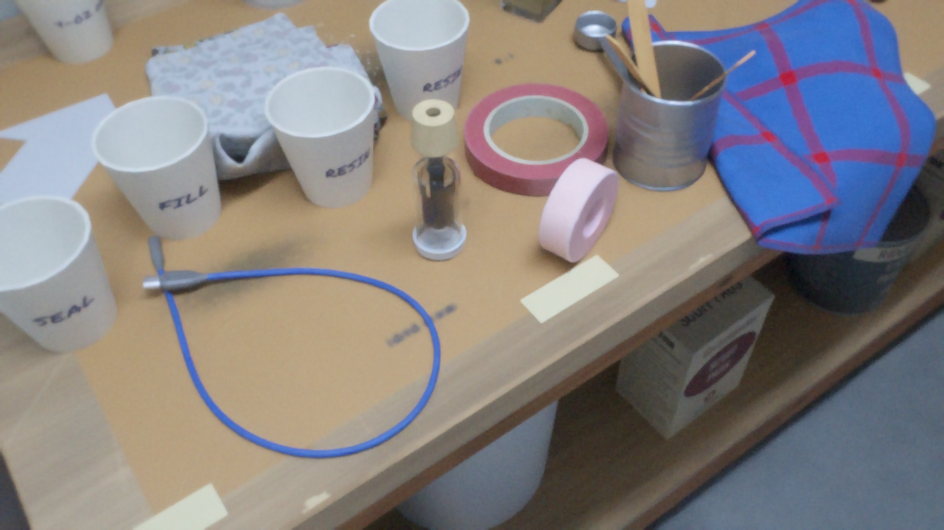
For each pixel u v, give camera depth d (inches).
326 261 24.08
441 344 22.16
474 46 30.48
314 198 25.26
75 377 21.76
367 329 22.52
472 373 21.57
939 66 29.14
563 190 22.12
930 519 55.52
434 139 20.79
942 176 53.54
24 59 30.50
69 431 20.76
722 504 56.42
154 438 20.57
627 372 50.69
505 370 21.61
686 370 45.01
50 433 20.73
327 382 21.48
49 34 29.16
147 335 22.55
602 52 30.09
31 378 21.77
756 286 46.37
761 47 28.17
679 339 44.22
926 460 58.19
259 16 31.95
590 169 22.42
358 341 22.27
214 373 21.73
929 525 55.27
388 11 26.82
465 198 25.58
